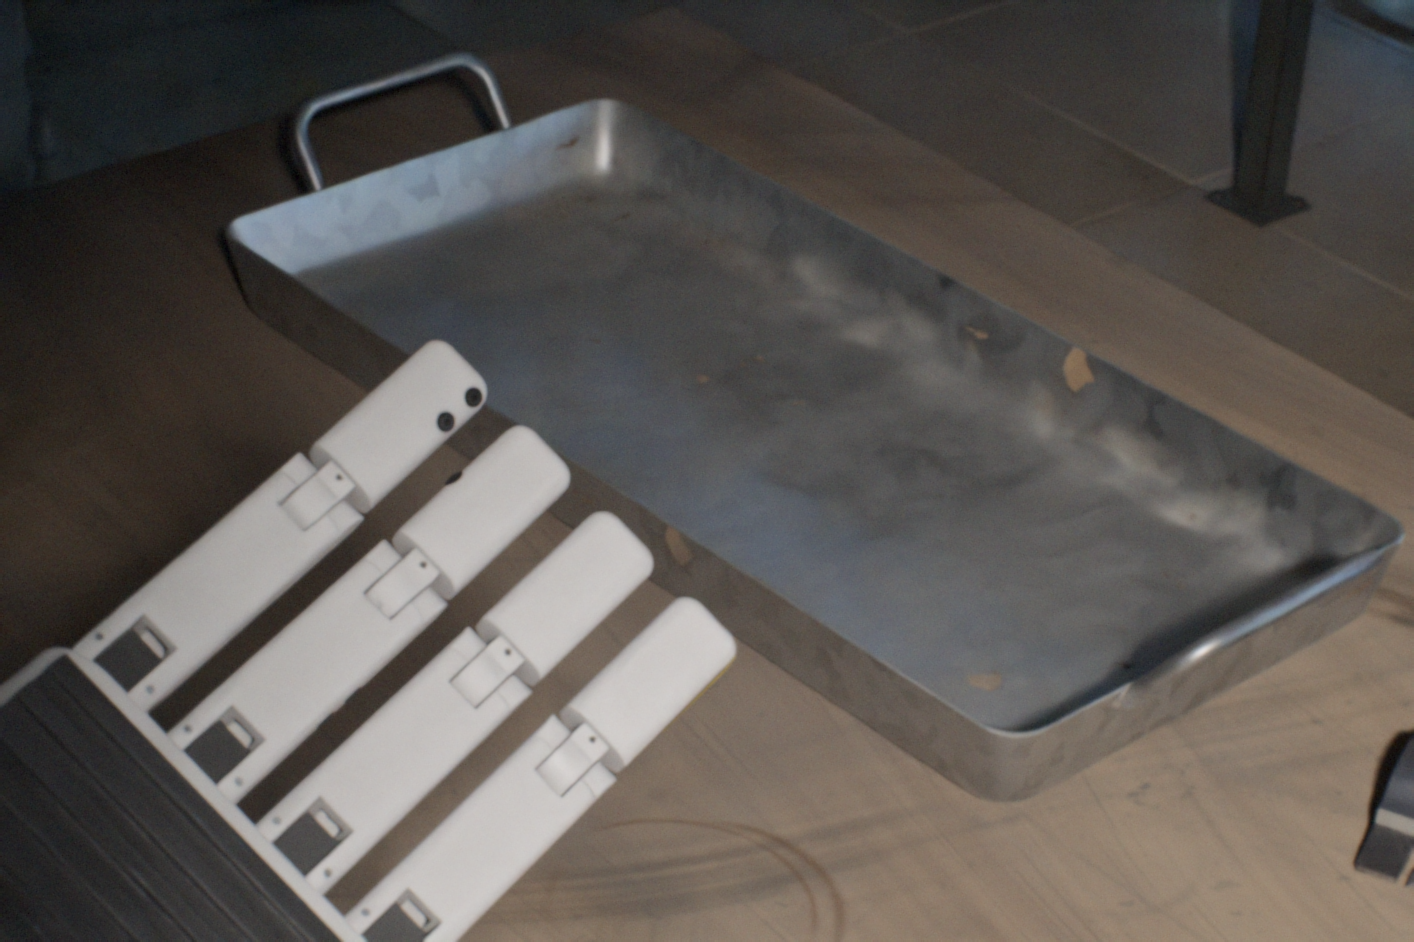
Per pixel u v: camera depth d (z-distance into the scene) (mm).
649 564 565
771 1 3473
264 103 3212
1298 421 1082
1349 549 987
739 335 1105
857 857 879
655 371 1083
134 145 3123
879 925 856
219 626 537
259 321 1104
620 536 563
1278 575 998
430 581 555
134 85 3232
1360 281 3014
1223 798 909
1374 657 970
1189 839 892
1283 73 3040
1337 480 1052
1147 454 1037
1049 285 1152
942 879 873
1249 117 3083
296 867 527
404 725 542
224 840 510
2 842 493
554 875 867
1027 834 891
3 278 1120
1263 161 3086
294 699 537
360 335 1045
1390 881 878
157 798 510
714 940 848
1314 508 994
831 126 1249
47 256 1135
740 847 880
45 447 1031
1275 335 2921
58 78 3237
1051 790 908
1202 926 862
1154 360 1111
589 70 1280
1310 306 2969
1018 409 1069
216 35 3337
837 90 3299
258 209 1171
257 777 531
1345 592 936
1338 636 978
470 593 975
